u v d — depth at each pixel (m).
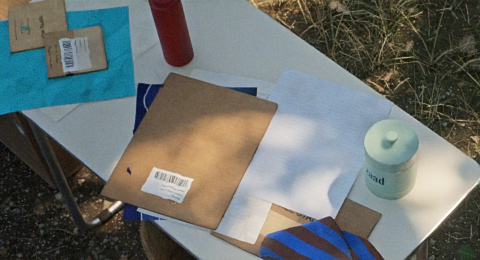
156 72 1.809
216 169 1.703
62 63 1.803
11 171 2.502
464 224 2.450
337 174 1.711
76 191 2.479
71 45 1.824
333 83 1.808
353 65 2.608
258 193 1.679
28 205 2.454
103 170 1.702
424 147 1.746
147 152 1.717
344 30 2.645
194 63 1.822
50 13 1.863
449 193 1.701
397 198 1.689
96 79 1.795
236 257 1.628
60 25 1.849
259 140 1.734
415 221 1.672
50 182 2.453
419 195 1.697
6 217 2.427
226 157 1.716
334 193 1.688
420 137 1.757
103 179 1.698
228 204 1.667
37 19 1.855
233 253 1.631
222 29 1.864
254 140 1.734
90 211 2.452
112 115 1.759
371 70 2.609
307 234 1.624
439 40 2.550
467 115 2.542
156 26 1.731
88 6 1.880
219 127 1.746
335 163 1.723
